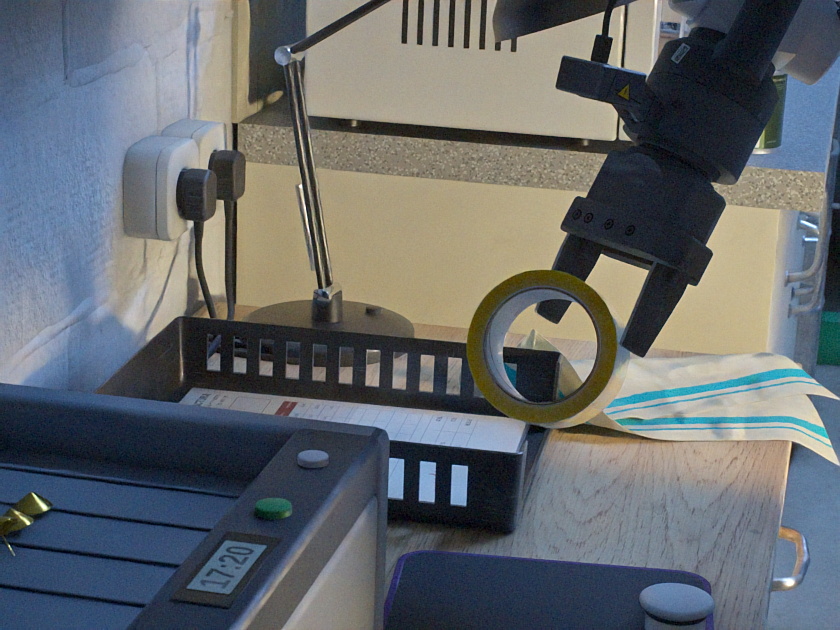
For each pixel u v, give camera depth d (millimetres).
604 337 1299
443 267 2017
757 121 1325
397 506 1460
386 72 1979
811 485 3590
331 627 980
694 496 1535
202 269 1790
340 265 2042
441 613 1308
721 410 1729
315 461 1005
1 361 1526
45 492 1039
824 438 1712
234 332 1717
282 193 2035
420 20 1956
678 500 1525
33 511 1003
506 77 1952
